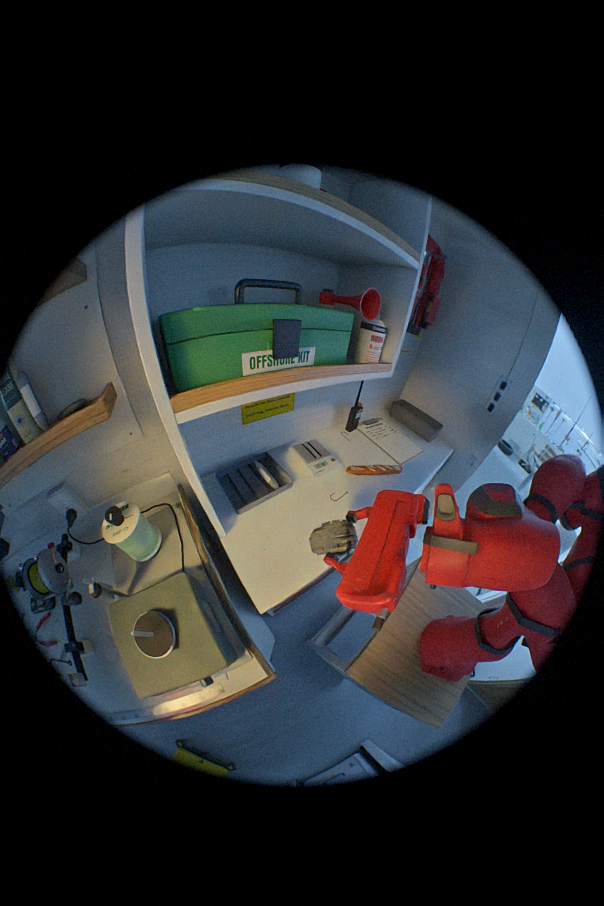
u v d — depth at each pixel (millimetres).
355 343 481
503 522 145
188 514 499
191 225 115
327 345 315
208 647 245
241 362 251
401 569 190
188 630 259
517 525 128
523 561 105
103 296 160
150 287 210
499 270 262
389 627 378
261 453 681
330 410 802
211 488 596
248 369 265
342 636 807
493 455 2640
